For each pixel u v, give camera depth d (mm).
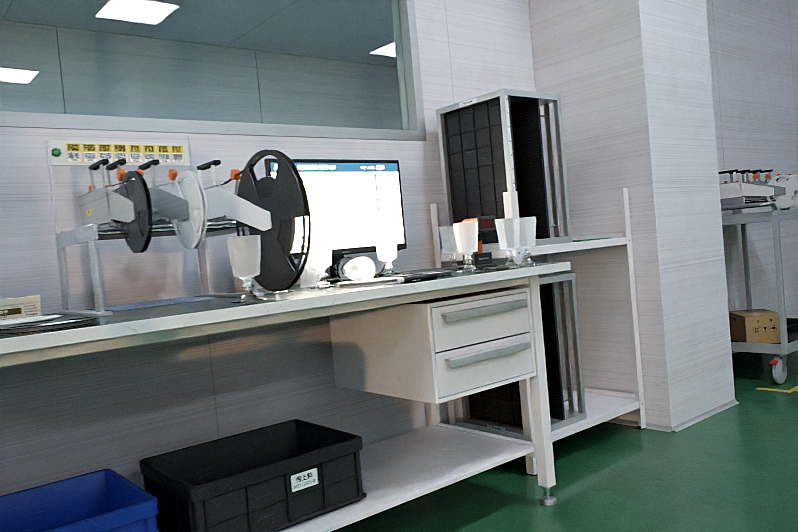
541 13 3106
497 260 2977
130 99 3836
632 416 2934
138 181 1450
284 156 1548
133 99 3846
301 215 1489
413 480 1959
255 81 4326
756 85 4618
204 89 4111
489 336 2007
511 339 2066
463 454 2156
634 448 2624
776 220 3343
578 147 3019
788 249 4862
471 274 1906
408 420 2638
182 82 4027
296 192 1496
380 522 2136
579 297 3088
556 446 2735
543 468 2151
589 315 3056
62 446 1872
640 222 2822
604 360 3017
